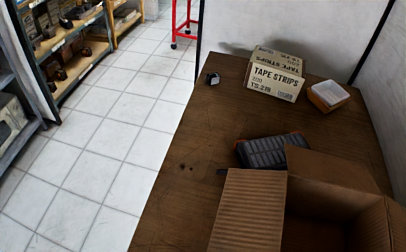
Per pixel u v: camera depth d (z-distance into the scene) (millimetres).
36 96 1439
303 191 353
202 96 631
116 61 2221
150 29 2733
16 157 1398
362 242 320
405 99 476
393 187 463
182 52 2389
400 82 504
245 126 568
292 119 596
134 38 2559
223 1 731
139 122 1698
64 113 1711
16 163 1367
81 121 1667
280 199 301
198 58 919
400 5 505
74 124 1643
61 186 1302
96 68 2130
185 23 2452
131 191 1332
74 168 1397
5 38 1085
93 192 1302
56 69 1869
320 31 710
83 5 1883
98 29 2307
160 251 364
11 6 922
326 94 644
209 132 547
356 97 695
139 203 1287
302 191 354
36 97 1448
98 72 2087
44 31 1475
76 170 1389
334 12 645
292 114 609
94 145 1531
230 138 539
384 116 564
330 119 609
